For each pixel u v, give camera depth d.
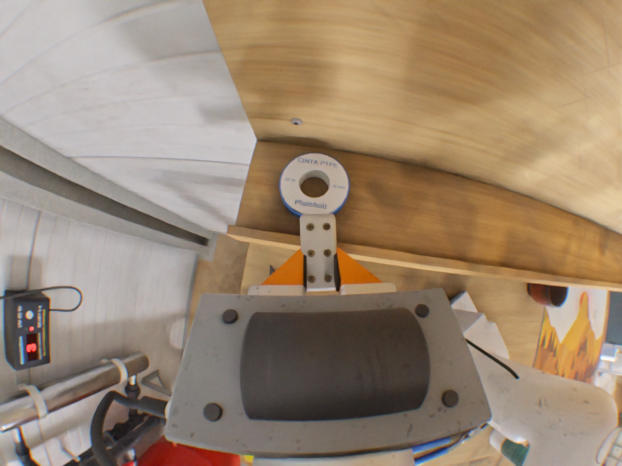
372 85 0.120
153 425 0.514
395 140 0.170
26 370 0.253
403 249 0.184
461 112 0.121
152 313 0.843
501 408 0.152
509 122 0.112
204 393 0.064
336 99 0.138
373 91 0.125
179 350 1.075
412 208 0.191
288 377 0.058
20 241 0.280
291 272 0.131
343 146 0.194
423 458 0.287
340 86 0.126
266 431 0.056
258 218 0.190
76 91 0.157
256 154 0.201
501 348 0.249
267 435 0.055
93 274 0.526
